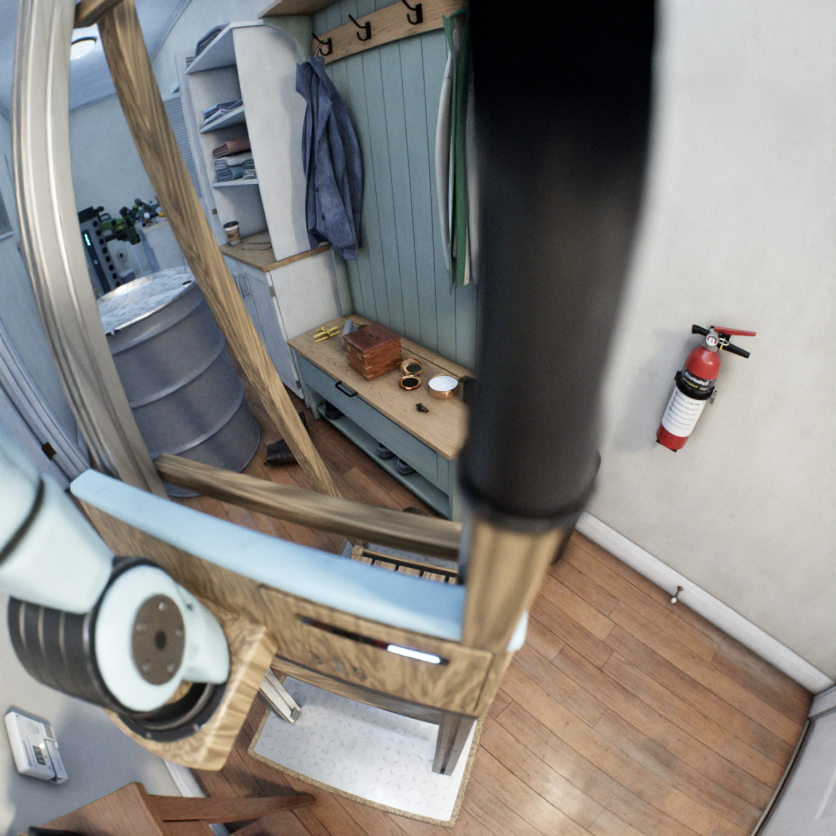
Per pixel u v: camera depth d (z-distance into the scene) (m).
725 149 0.492
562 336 0.073
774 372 0.635
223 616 0.335
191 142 1.674
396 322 1.596
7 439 0.145
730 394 0.746
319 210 1.281
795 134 0.360
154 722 0.247
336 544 1.438
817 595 0.684
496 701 0.983
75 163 3.065
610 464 1.147
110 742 0.601
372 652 0.279
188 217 0.397
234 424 1.654
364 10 0.800
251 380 0.627
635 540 1.204
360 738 0.799
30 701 0.439
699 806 0.599
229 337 0.552
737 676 0.875
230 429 1.631
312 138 1.144
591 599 1.189
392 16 0.749
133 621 0.200
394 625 0.249
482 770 0.833
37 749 0.332
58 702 0.529
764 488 0.756
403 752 0.769
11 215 1.709
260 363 0.599
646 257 0.757
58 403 1.773
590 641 1.082
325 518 0.363
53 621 0.171
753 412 0.714
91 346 0.310
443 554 0.343
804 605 0.728
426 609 0.239
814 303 0.500
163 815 0.274
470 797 0.777
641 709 0.888
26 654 0.163
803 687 0.748
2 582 0.139
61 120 0.195
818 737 0.537
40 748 0.342
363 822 0.732
